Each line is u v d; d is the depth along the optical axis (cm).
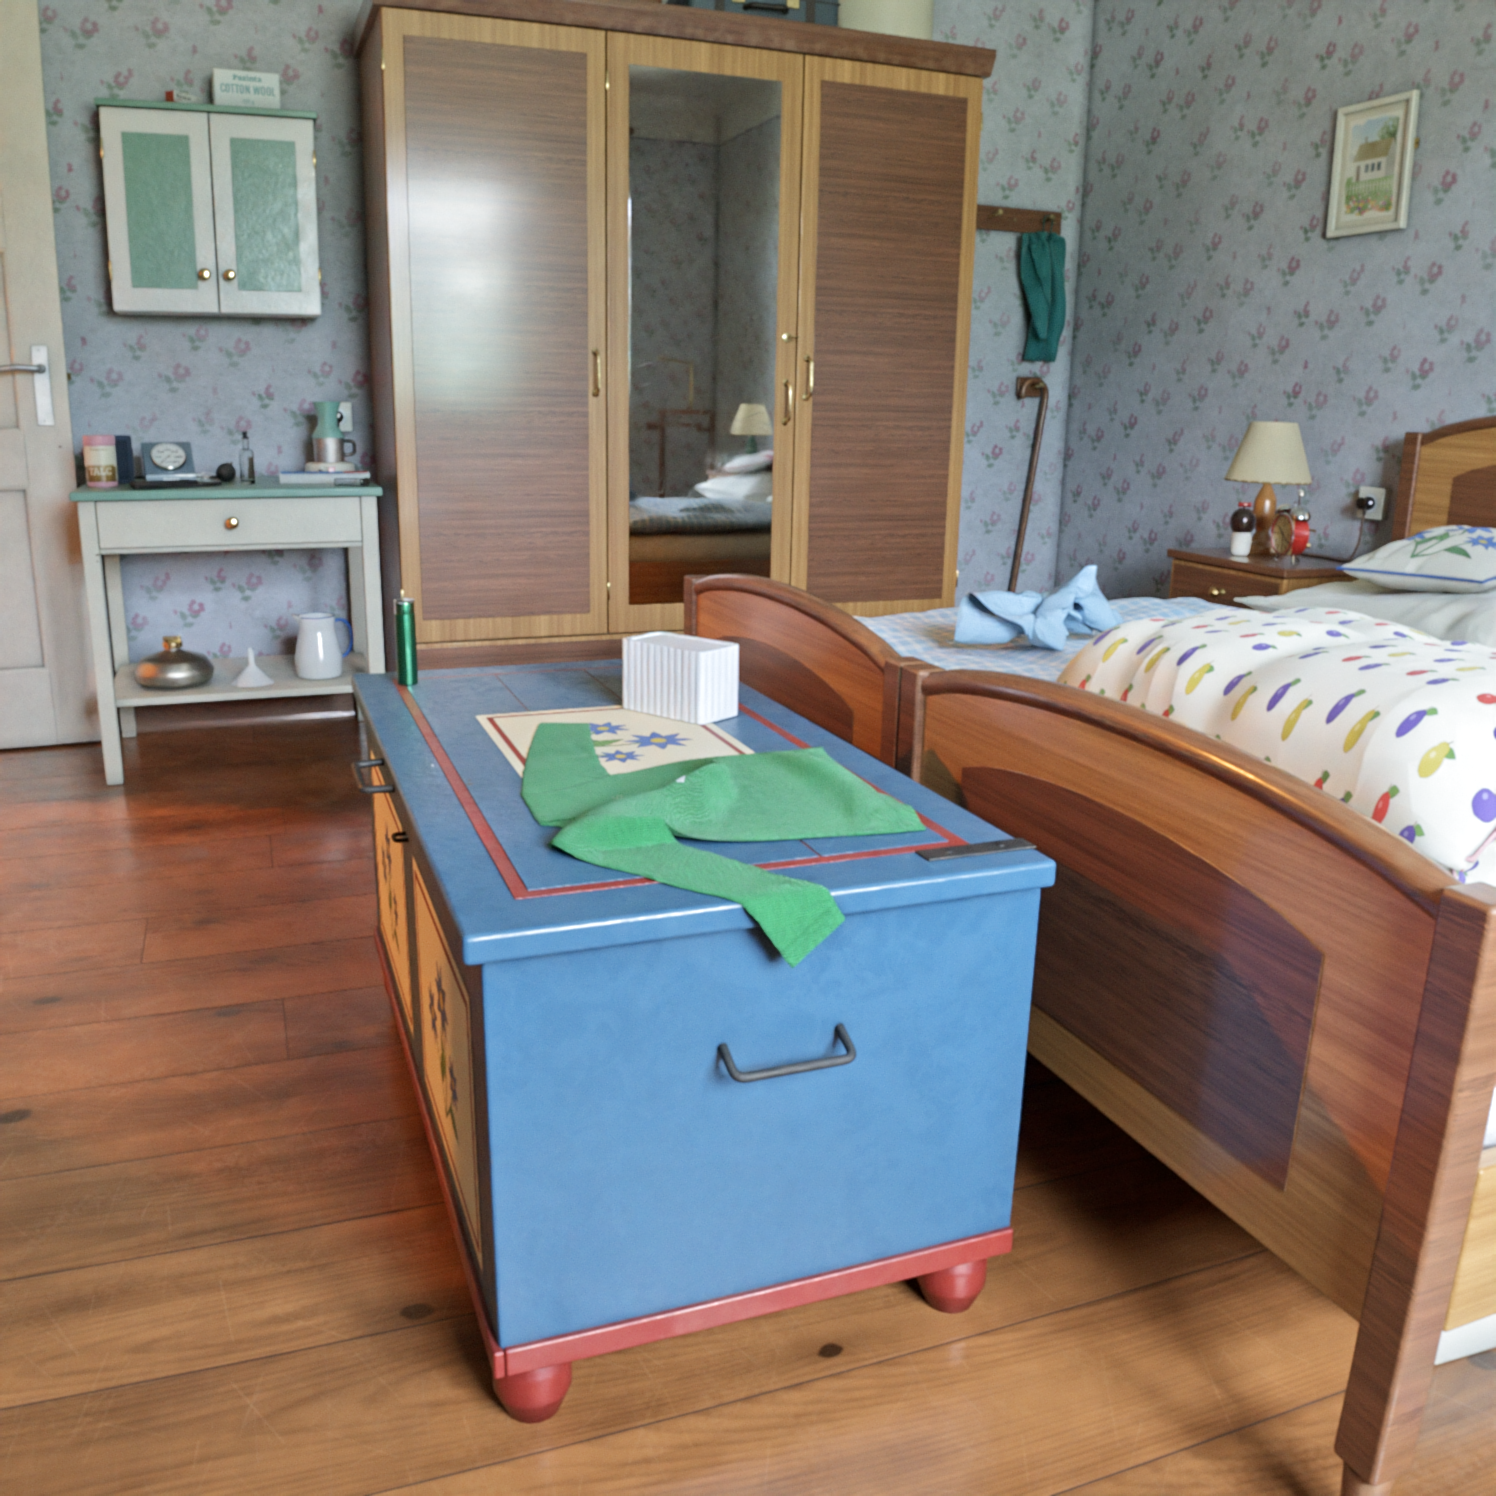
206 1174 164.5
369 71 334.8
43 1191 159.4
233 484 336.6
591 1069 115.1
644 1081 117.4
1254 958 118.2
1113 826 136.9
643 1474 119.5
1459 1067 96.5
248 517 323.4
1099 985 141.3
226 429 368.8
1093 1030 142.9
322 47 352.8
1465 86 304.0
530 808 138.0
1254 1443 123.7
